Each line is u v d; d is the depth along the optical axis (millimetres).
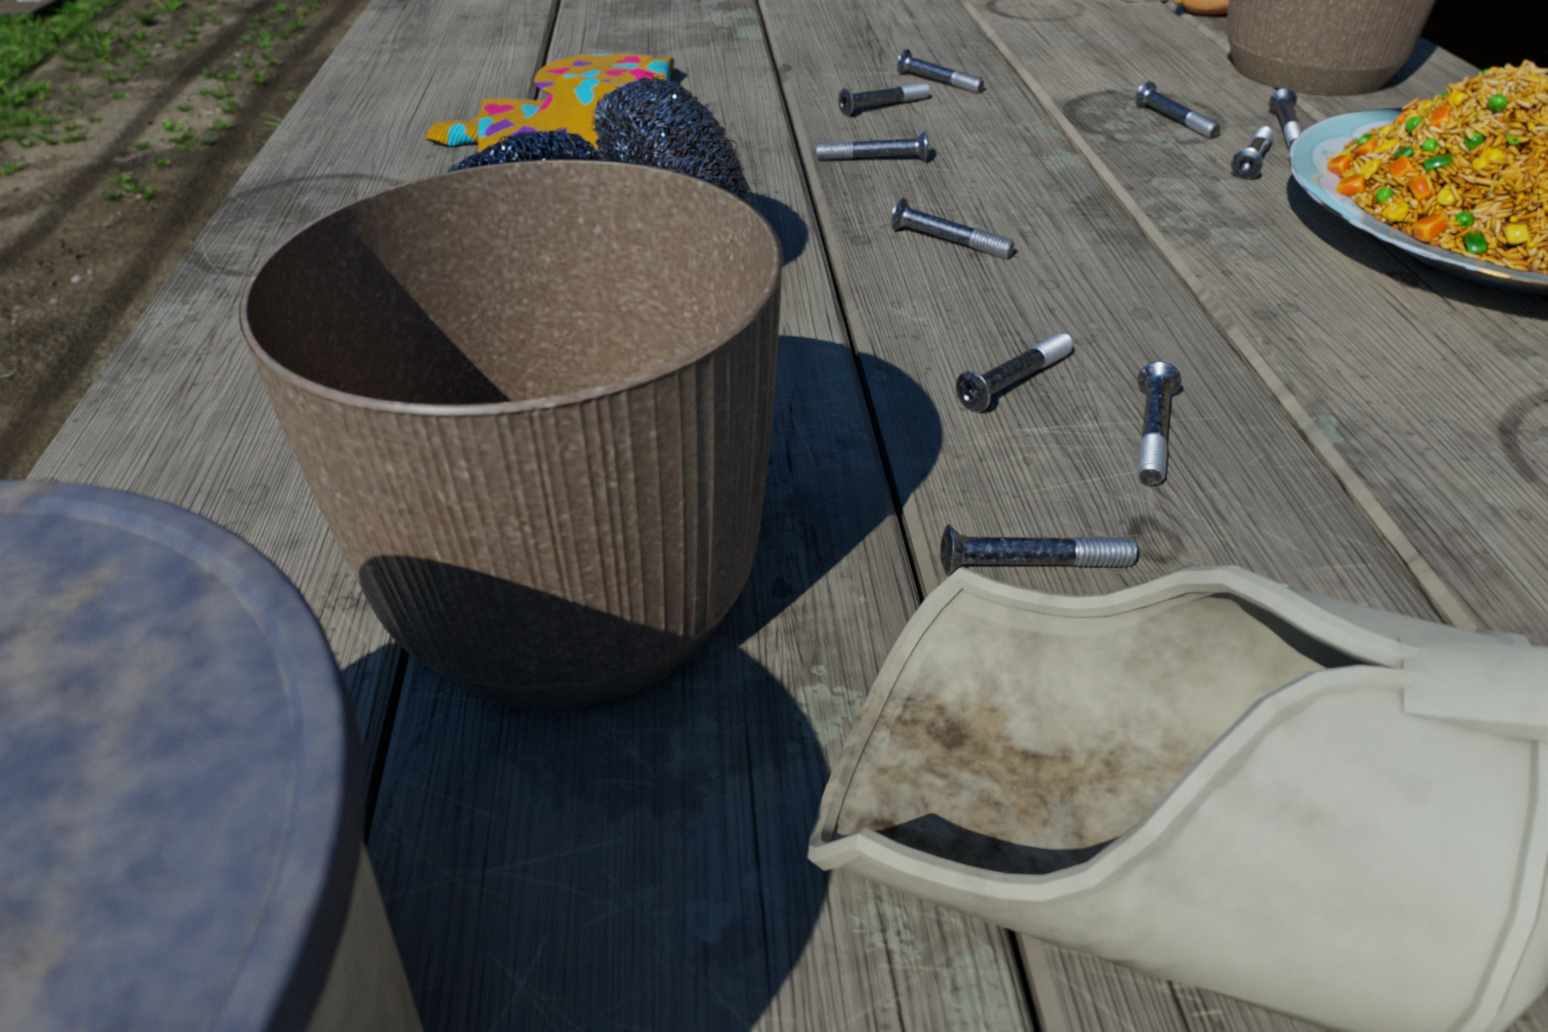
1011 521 354
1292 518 354
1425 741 186
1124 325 449
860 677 304
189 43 3404
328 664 145
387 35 778
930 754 276
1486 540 344
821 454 383
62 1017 110
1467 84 480
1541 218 442
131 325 2049
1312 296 467
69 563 164
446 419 215
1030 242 508
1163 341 439
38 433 1785
